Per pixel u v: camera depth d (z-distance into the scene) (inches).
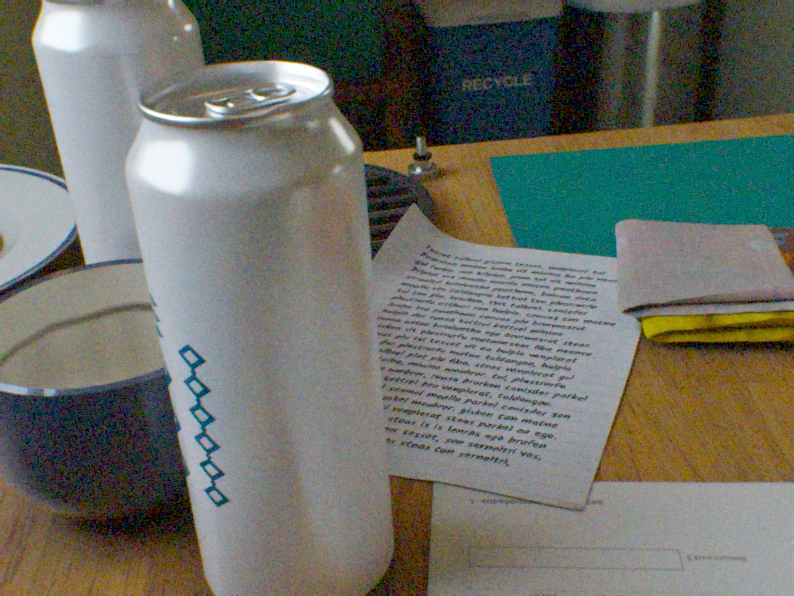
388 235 22.95
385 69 82.94
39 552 14.83
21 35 59.74
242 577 12.81
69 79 15.97
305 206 10.53
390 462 16.14
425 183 26.39
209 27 77.60
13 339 16.04
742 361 18.18
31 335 16.35
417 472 15.86
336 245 10.99
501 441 16.46
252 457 11.79
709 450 16.01
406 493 15.48
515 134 83.78
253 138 10.28
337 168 10.72
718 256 20.24
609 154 27.31
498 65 80.65
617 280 19.99
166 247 10.78
